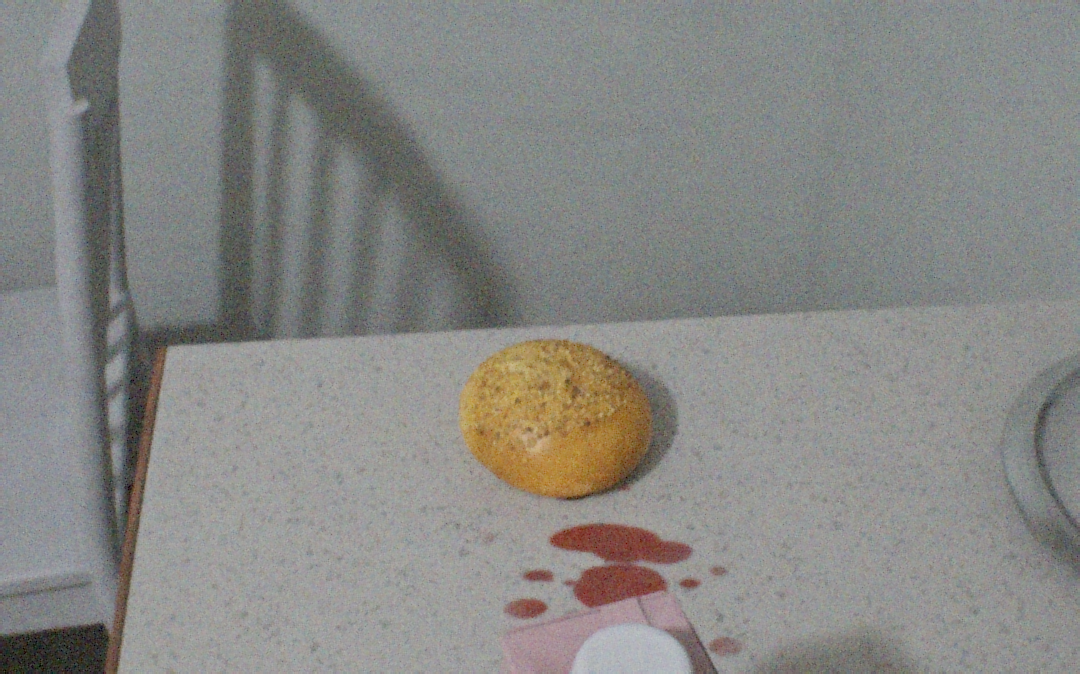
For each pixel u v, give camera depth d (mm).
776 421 571
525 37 1515
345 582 497
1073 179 1028
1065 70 1028
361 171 1593
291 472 541
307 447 552
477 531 519
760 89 1588
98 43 953
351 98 1535
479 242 1671
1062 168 1045
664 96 1580
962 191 1245
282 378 585
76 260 926
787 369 598
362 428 562
